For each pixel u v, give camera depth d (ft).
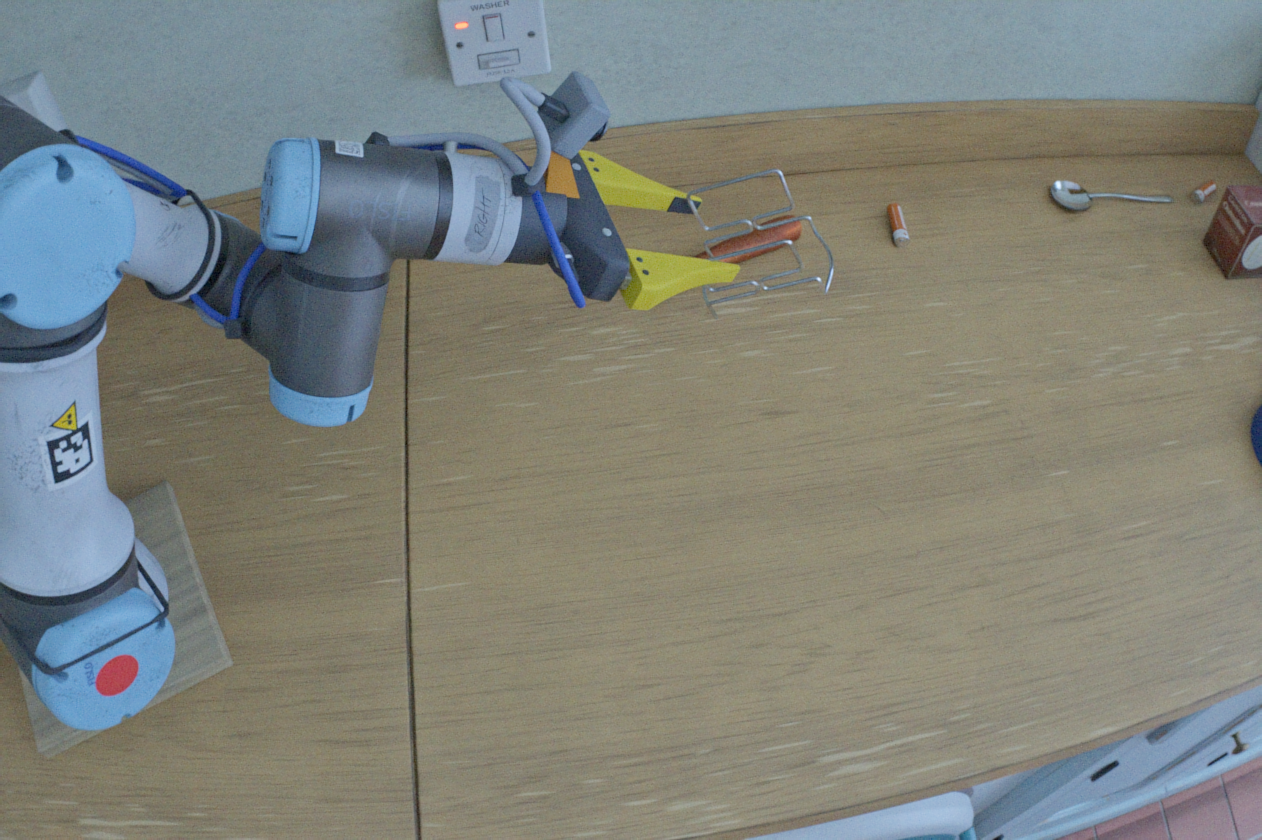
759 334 2.501
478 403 2.440
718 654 1.963
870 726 1.822
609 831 1.746
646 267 1.742
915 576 2.022
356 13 2.338
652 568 2.106
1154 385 2.273
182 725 1.941
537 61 2.427
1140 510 2.045
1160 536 1.993
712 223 2.786
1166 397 2.244
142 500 2.278
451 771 1.850
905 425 2.277
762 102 2.738
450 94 2.603
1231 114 2.730
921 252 2.648
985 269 2.588
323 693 1.978
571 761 1.846
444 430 2.396
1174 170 2.844
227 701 1.975
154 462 2.418
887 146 2.828
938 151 2.857
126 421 2.521
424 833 1.769
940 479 2.171
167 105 2.463
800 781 1.769
